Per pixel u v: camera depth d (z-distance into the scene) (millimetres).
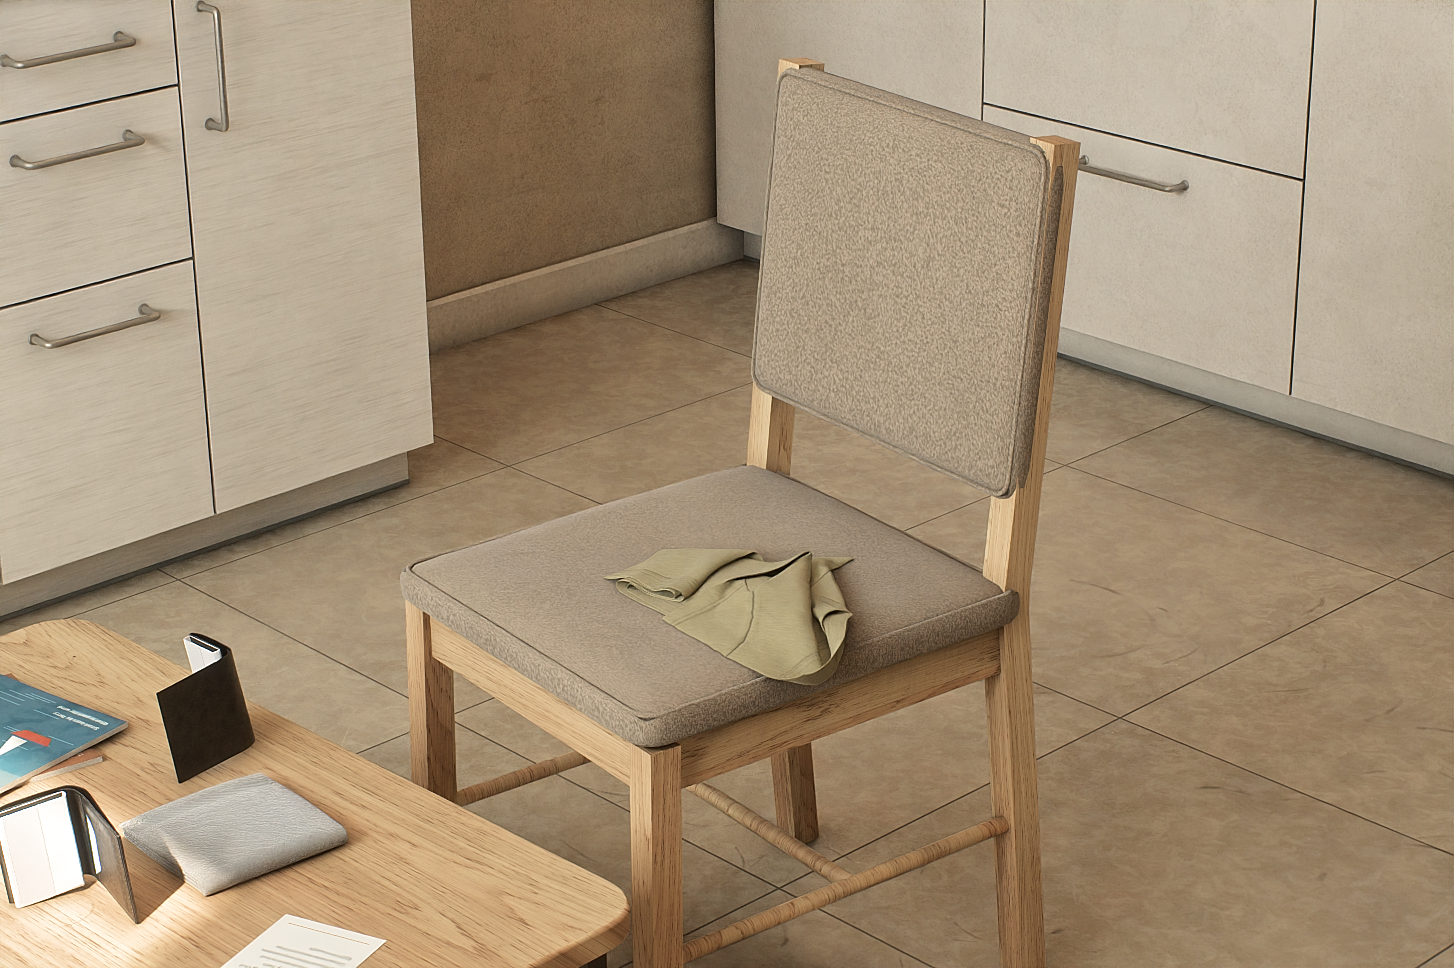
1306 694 3743
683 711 2675
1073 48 4625
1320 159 4335
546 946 2398
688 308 5177
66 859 2464
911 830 3428
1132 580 4077
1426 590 4034
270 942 2407
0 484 3853
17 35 3691
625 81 5132
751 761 2770
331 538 4247
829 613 2797
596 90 5090
